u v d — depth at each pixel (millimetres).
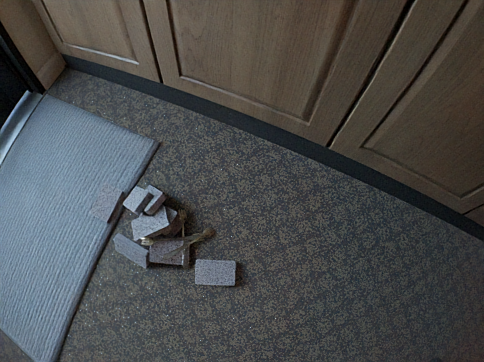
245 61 671
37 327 708
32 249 807
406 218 899
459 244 865
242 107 852
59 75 1073
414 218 899
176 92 942
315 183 934
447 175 672
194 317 776
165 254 792
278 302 800
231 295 804
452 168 637
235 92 806
